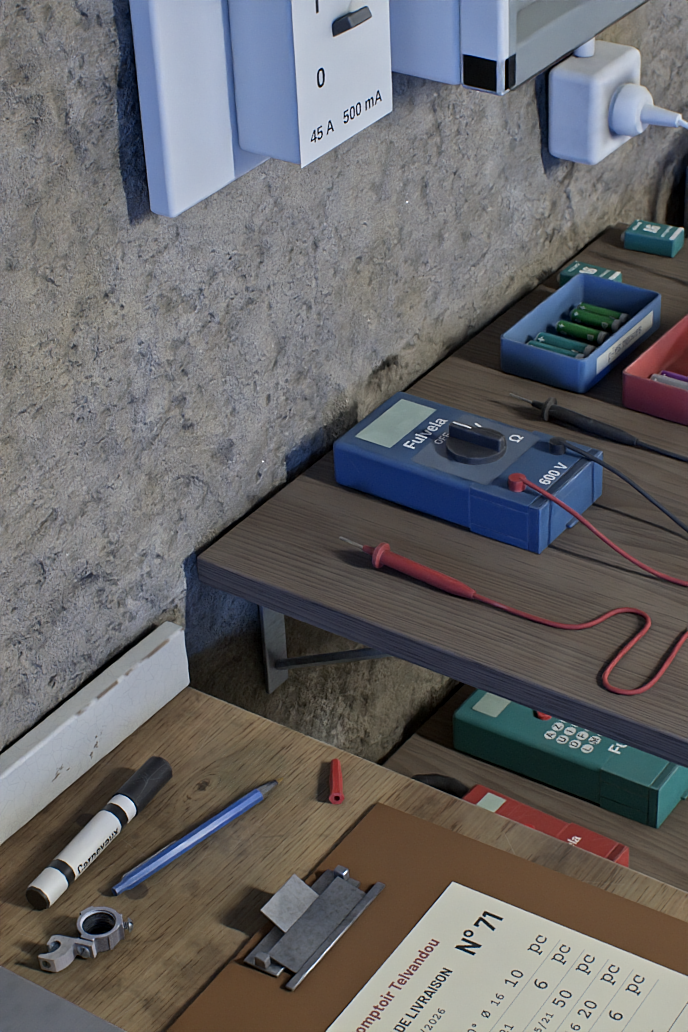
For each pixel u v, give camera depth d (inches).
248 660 63.61
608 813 69.22
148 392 56.06
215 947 51.28
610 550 58.47
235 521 60.93
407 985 49.78
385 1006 49.27
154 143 51.96
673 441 62.84
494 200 67.89
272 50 51.89
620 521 59.58
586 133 67.77
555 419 64.13
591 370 65.06
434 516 60.19
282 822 54.79
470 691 74.65
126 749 57.43
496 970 50.04
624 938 50.73
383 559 57.89
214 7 51.78
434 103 63.16
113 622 57.60
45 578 54.60
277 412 61.05
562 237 72.25
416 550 58.87
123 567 57.21
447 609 56.59
